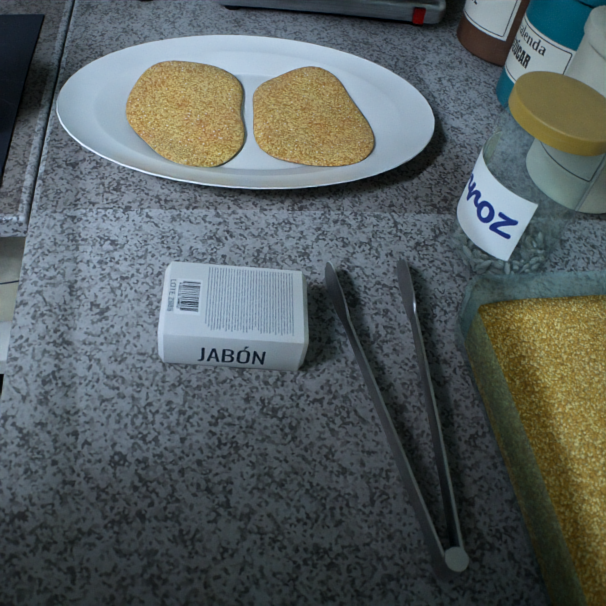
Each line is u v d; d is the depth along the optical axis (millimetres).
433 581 406
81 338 483
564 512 419
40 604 369
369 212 600
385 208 606
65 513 405
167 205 575
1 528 393
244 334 456
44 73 673
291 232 573
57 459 425
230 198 589
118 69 652
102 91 630
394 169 642
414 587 403
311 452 451
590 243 615
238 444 448
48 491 412
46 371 463
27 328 483
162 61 673
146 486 422
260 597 389
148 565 392
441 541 423
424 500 439
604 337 512
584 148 442
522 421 460
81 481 419
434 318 535
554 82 478
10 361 464
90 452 431
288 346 460
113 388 462
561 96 467
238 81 678
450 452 463
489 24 756
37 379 458
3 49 690
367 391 486
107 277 520
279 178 579
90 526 402
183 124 623
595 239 620
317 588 396
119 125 612
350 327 497
